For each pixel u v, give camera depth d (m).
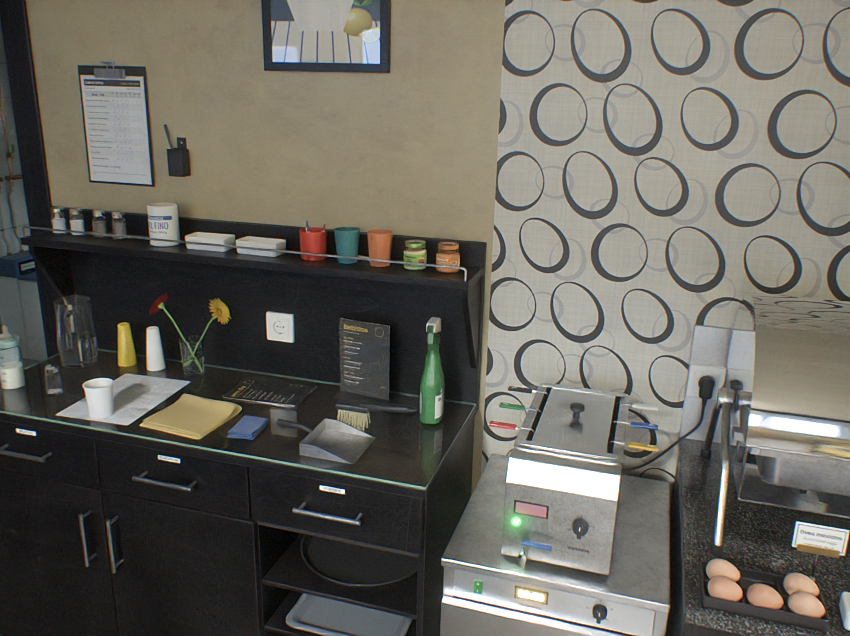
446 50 1.816
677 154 1.728
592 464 1.486
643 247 1.810
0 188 4.595
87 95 2.143
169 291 2.226
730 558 1.417
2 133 4.622
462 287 1.776
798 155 1.654
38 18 2.129
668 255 1.798
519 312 1.951
